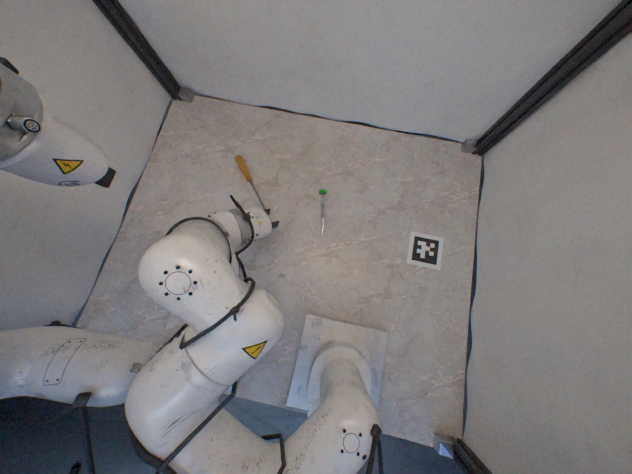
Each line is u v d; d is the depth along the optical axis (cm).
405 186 68.5
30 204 48.1
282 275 59.8
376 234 65.5
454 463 117.9
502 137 62.0
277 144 71.8
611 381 32.0
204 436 25.3
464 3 41.2
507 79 51.6
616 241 34.2
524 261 48.3
